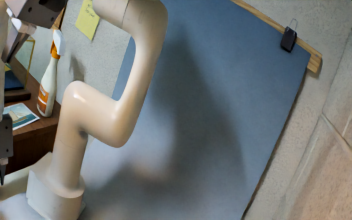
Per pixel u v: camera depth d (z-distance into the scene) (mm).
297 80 686
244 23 726
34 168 625
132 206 805
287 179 740
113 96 893
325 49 672
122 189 829
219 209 787
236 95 750
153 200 820
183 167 822
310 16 680
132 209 800
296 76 686
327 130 545
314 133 674
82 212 714
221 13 747
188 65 793
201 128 793
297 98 714
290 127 727
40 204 616
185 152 817
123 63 871
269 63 710
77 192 650
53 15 386
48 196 607
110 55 921
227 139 768
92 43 946
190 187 815
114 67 918
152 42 557
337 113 510
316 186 462
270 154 726
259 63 720
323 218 353
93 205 759
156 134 847
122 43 900
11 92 832
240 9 727
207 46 769
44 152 899
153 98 841
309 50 669
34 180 606
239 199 767
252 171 748
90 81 961
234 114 756
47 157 688
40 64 1060
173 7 796
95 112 582
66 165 611
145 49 558
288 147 733
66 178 621
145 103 852
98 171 849
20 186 650
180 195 818
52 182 621
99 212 750
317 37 678
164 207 812
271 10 720
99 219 729
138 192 831
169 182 831
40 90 879
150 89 843
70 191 636
